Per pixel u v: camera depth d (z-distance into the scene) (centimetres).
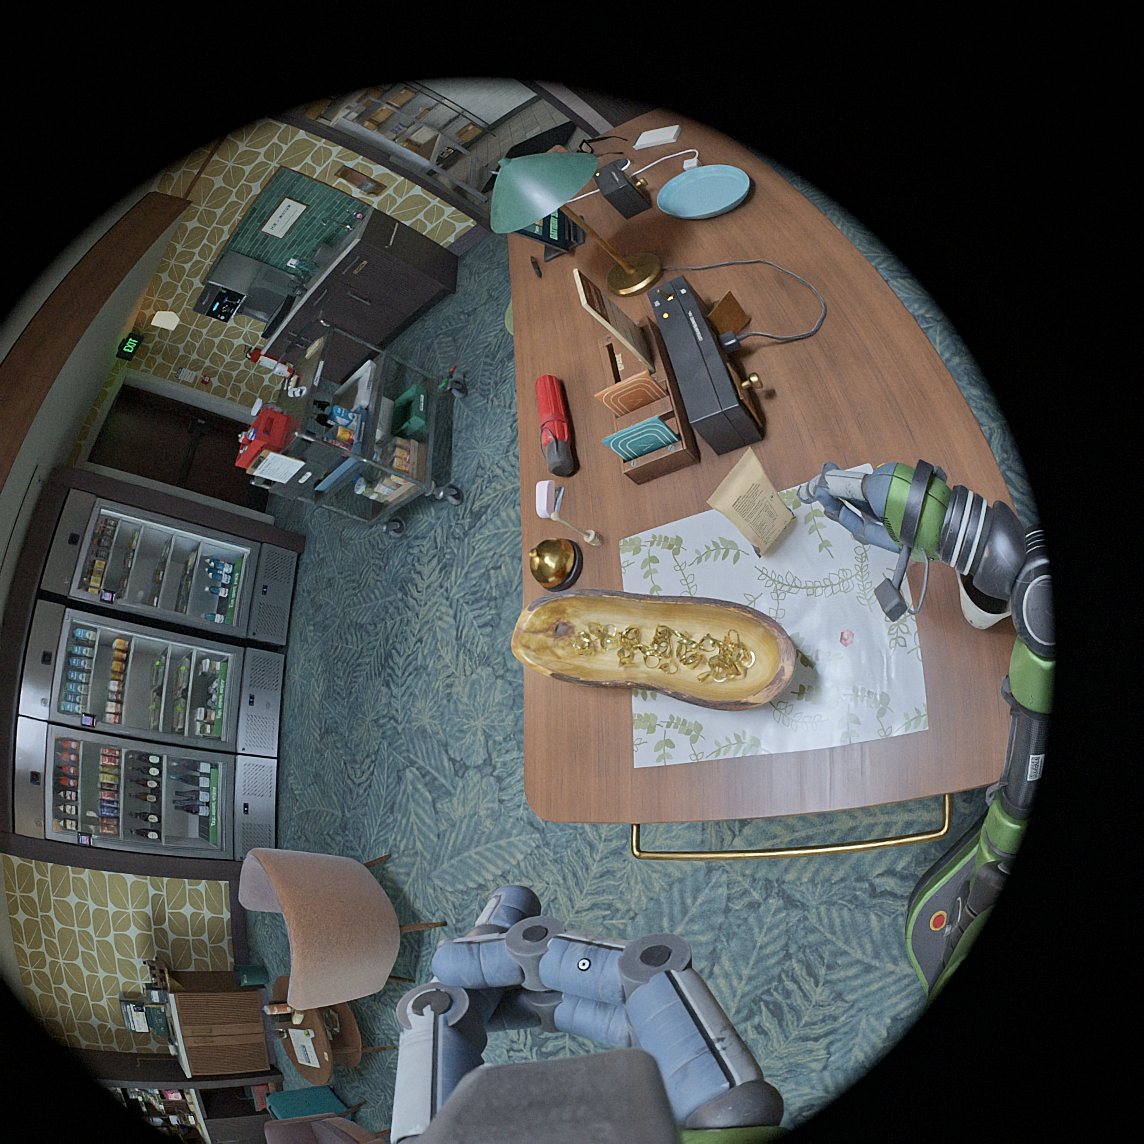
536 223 92.7
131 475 382.3
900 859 93.1
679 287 62.4
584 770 73.4
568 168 53.5
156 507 319.6
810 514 54.2
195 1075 265.1
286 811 346.0
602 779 70.9
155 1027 281.4
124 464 406.3
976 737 34.2
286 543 394.2
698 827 143.1
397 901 238.8
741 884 127.6
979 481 35.3
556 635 75.1
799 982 103.0
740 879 128.3
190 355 420.9
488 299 288.8
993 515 18.8
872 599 47.0
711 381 57.4
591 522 81.0
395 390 350.6
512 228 64.7
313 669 348.0
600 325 86.6
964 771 34.6
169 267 298.6
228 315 325.6
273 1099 216.9
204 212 250.3
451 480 271.5
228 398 462.6
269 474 220.7
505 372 257.2
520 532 225.3
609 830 165.9
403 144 404.7
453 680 238.9
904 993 75.7
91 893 296.6
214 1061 277.5
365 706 289.7
